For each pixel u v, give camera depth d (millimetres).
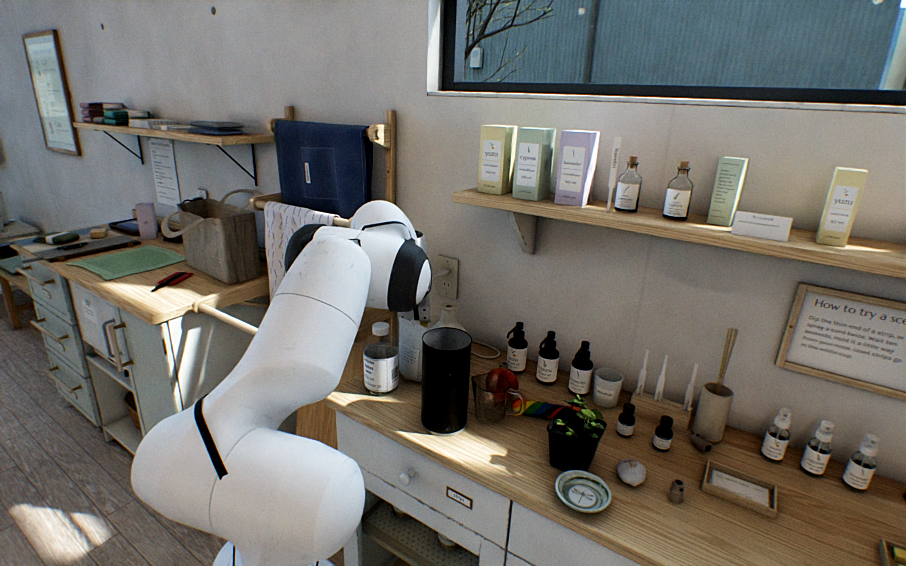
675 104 960
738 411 1039
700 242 845
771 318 957
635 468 864
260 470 450
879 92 832
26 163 3189
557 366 1181
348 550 1262
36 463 1978
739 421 1043
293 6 1466
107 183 2539
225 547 539
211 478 453
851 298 864
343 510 445
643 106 991
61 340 2053
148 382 1598
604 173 1072
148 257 1864
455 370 945
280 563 450
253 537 439
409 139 1349
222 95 1779
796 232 860
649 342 1112
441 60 1301
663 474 905
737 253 963
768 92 922
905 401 866
